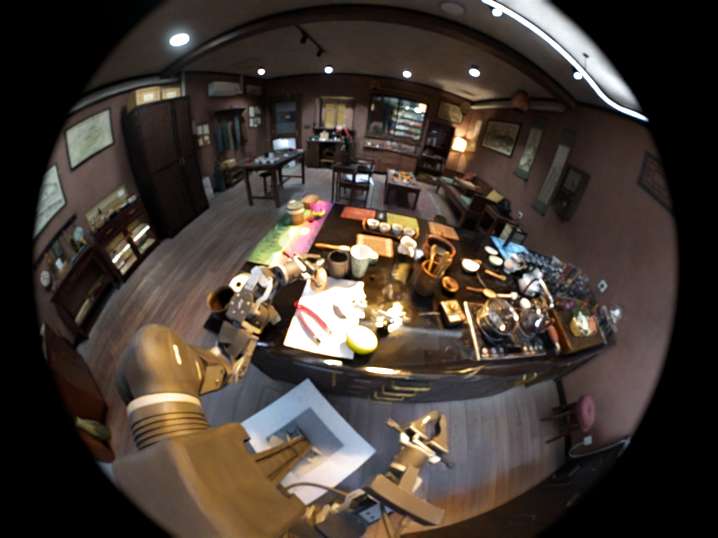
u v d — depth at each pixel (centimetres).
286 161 254.8
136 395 6.4
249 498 5.4
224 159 323.0
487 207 244.7
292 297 62.0
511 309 55.7
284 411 60.6
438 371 47.2
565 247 125.4
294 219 91.0
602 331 49.7
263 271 41.0
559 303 60.0
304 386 70.4
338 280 70.2
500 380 59.6
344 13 69.4
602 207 67.3
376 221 98.1
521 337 54.5
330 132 438.8
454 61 144.7
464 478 57.9
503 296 71.1
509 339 54.1
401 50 157.7
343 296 63.5
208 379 19.7
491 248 96.7
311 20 78.5
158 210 162.7
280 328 52.9
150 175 128.4
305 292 64.3
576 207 105.1
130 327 92.9
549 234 152.3
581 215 98.8
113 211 94.9
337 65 261.6
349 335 48.3
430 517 7.6
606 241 66.1
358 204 313.5
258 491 7.1
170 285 143.4
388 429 90.8
